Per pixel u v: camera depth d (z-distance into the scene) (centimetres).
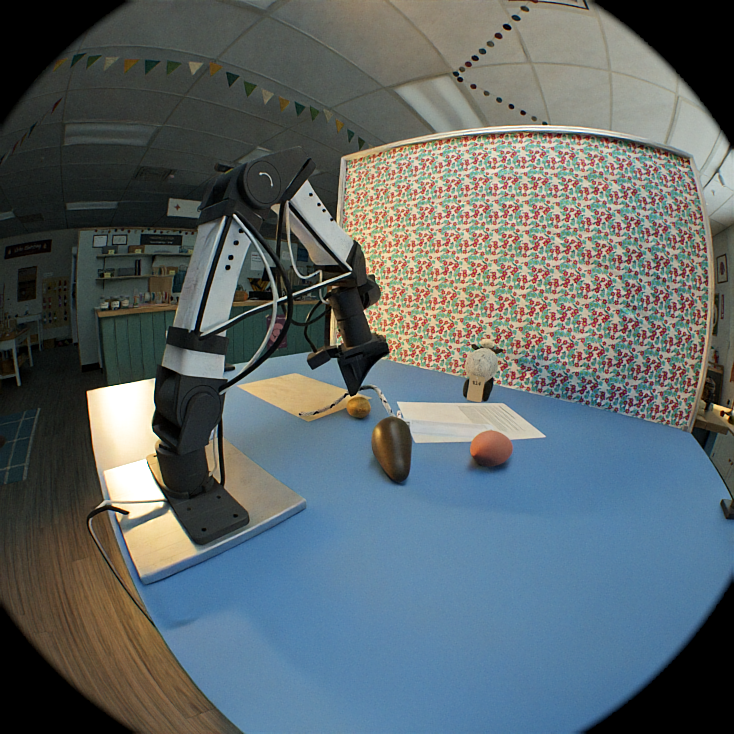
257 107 195.7
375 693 11.7
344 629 17.9
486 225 85.2
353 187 115.5
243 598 19.7
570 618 15.3
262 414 60.5
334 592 21.9
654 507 26.2
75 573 57.9
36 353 374.4
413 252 103.9
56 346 448.9
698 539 14.8
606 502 31.1
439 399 76.2
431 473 42.8
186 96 151.2
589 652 10.3
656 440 47.1
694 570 10.6
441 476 42.0
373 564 25.7
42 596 33.7
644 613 10.8
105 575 66.3
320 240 41.0
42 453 120.3
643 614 10.7
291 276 545.5
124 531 21.7
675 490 27.8
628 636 9.4
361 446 50.5
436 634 17.2
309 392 76.1
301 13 80.8
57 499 91.4
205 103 171.2
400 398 75.6
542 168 68.4
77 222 402.2
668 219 44.8
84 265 276.4
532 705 7.4
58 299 446.1
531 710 6.9
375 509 34.5
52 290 426.6
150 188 352.2
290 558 25.6
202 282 26.5
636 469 37.6
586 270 67.8
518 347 85.8
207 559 23.3
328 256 47.0
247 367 30.4
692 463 33.2
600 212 60.4
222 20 71.7
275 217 649.6
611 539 23.7
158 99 140.9
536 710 6.7
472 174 83.8
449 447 51.0
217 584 20.5
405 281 108.1
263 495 33.2
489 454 41.7
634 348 61.2
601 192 58.3
